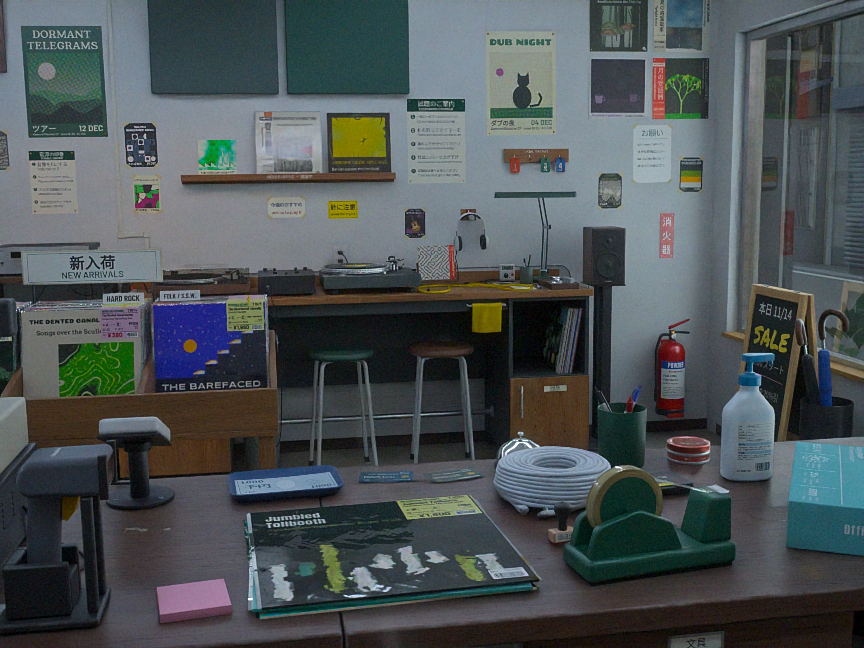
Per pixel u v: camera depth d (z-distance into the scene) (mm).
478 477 1536
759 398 1489
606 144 5050
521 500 1374
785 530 1289
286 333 4818
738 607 1084
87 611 1040
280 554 1192
